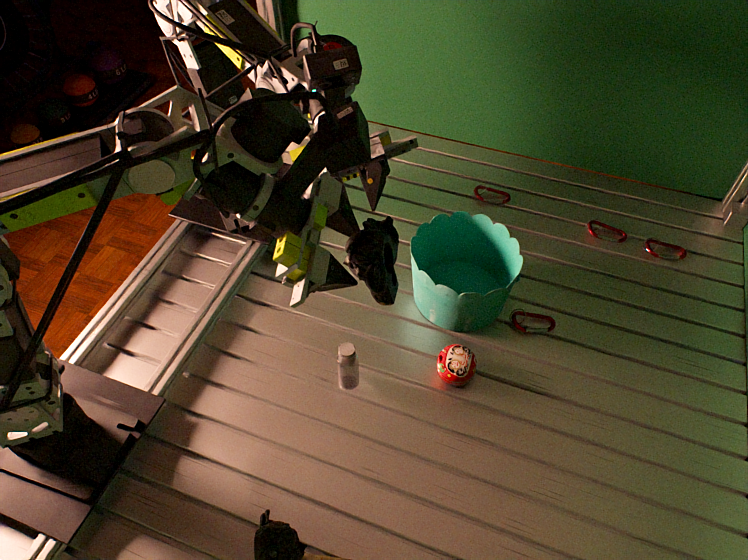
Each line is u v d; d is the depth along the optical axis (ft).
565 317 3.504
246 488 2.869
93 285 7.314
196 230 4.012
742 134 3.756
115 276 7.404
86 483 2.772
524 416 3.099
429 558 2.661
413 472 2.912
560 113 4.104
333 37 2.633
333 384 3.228
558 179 4.291
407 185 4.261
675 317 3.519
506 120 4.299
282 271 2.148
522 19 3.733
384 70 4.369
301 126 1.975
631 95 3.831
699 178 4.080
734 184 3.969
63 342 6.779
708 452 2.969
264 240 3.761
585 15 3.579
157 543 2.712
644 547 2.686
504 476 2.896
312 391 3.202
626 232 3.944
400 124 4.674
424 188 4.239
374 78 4.452
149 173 1.824
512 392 3.189
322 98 1.849
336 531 2.738
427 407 3.136
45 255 7.640
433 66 4.198
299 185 2.090
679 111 3.794
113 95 9.623
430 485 2.871
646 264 3.763
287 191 2.110
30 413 2.487
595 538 2.711
